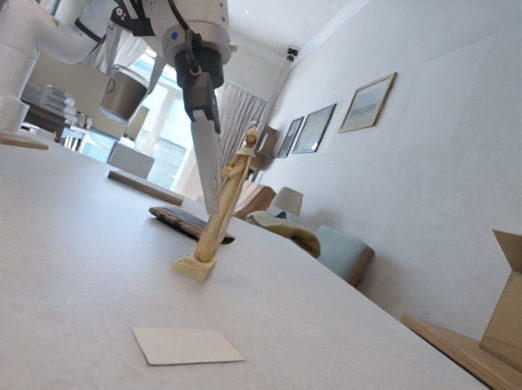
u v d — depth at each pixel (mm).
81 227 339
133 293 242
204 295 300
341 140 2785
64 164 702
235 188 345
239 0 4904
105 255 292
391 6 2928
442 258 1365
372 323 476
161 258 353
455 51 1830
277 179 4103
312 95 4146
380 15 3087
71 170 664
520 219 1131
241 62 6082
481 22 1725
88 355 156
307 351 274
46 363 140
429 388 311
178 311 245
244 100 6063
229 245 603
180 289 290
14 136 699
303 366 243
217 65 349
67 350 153
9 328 151
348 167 2473
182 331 215
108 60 640
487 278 1156
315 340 308
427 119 1822
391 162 1981
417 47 2229
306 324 343
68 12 4976
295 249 1017
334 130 3017
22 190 378
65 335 163
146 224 481
